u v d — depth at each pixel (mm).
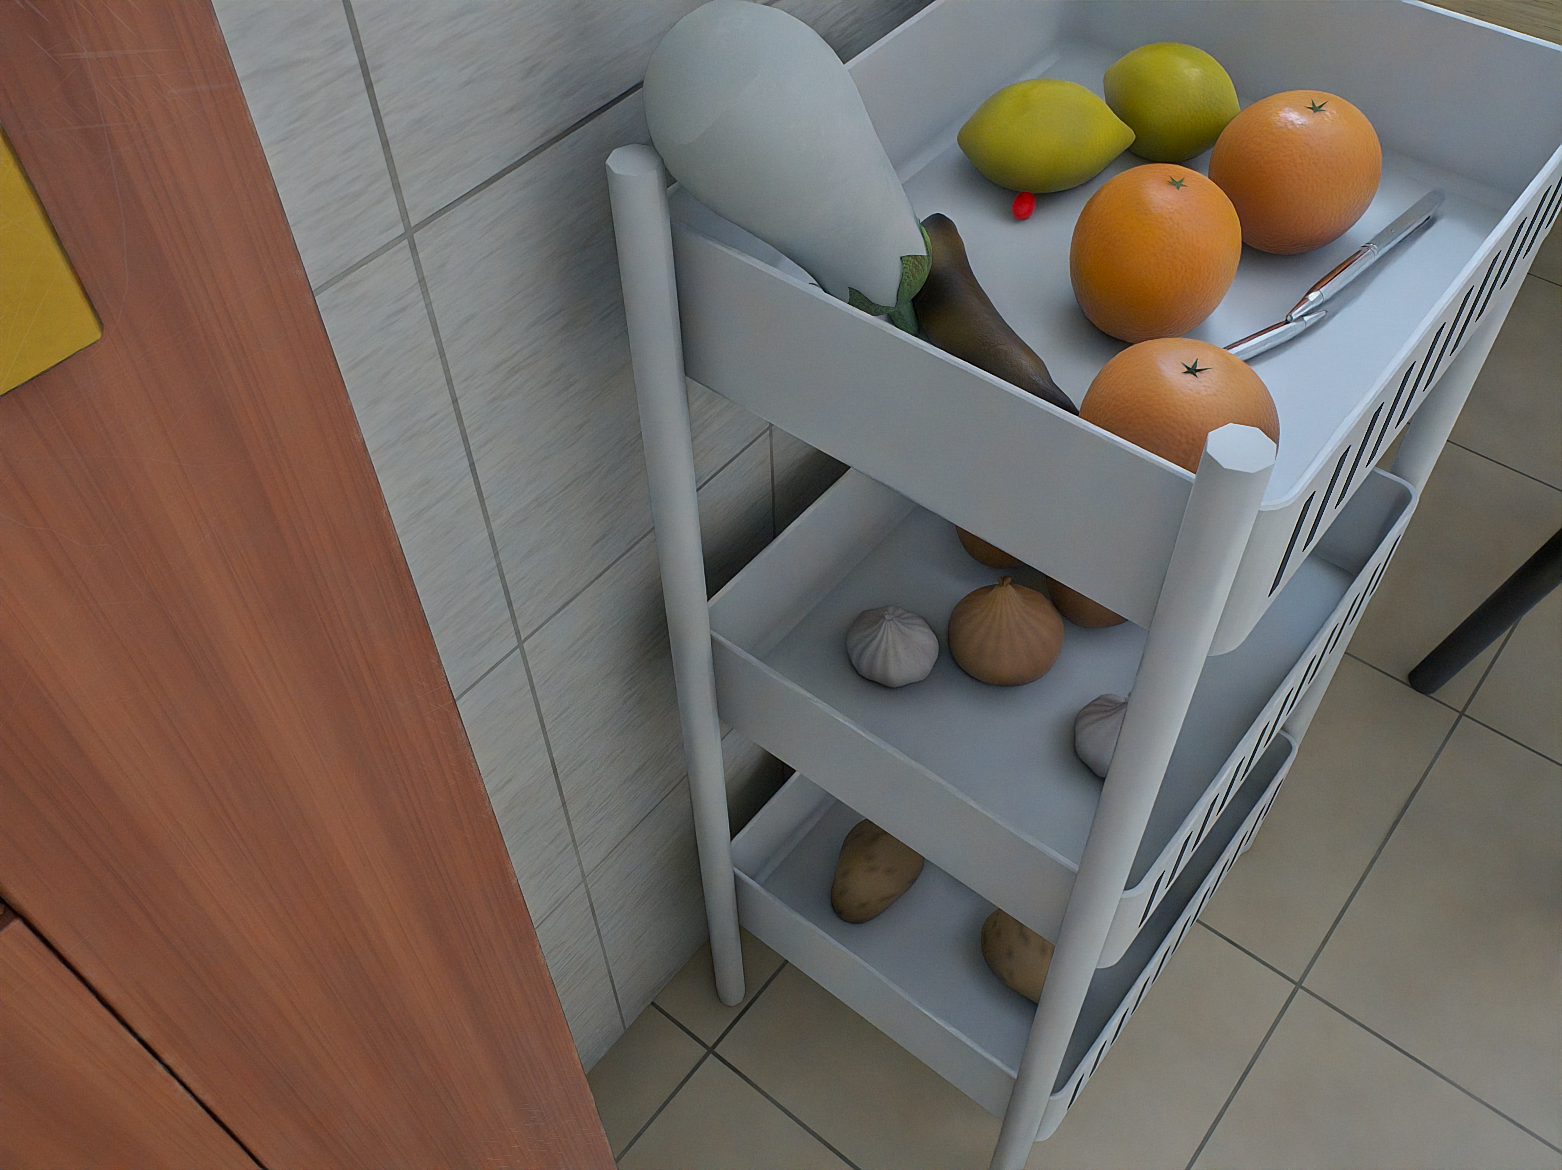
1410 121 691
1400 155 705
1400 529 808
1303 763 1236
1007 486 524
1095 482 492
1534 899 1148
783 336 556
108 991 342
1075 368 616
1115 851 593
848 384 548
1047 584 854
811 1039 1085
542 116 540
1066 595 836
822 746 761
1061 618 828
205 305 265
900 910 1039
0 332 231
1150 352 522
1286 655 848
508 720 733
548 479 658
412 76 481
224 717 325
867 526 900
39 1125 348
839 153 519
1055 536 524
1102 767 775
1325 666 976
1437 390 783
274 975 393
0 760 282
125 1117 374
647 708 854
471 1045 512
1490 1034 1077
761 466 819
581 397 647
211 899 355
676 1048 1083
